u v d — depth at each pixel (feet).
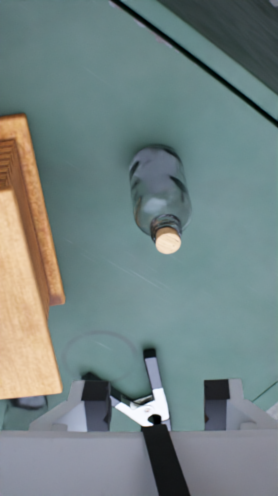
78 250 1.877
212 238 1.880
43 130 1.675
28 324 1.545
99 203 1.799
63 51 1.566
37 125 1.666
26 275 1.470
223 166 1.758
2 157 1.578
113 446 0.746
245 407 0.850
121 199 1.796
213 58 1.604
